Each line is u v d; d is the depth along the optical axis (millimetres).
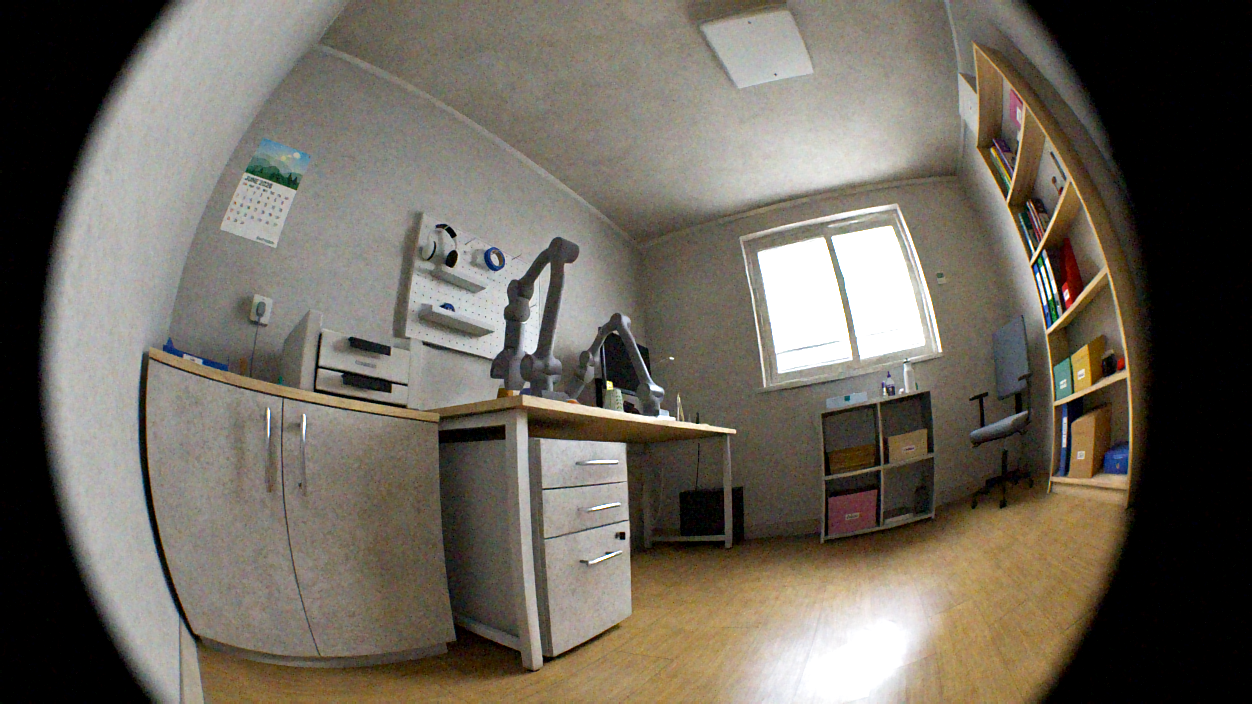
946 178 1789
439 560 906
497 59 1454
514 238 2071
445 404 1559
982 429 1244
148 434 253
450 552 1136
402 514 853
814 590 1168
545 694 683
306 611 532
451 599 1107
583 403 2349
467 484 1131
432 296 1551
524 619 848
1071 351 419
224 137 463
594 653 945
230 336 798
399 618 744
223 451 476
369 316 1313
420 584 834
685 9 1164
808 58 1261
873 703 313
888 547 1349
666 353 3039
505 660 869
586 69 1584
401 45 1194
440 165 1675
